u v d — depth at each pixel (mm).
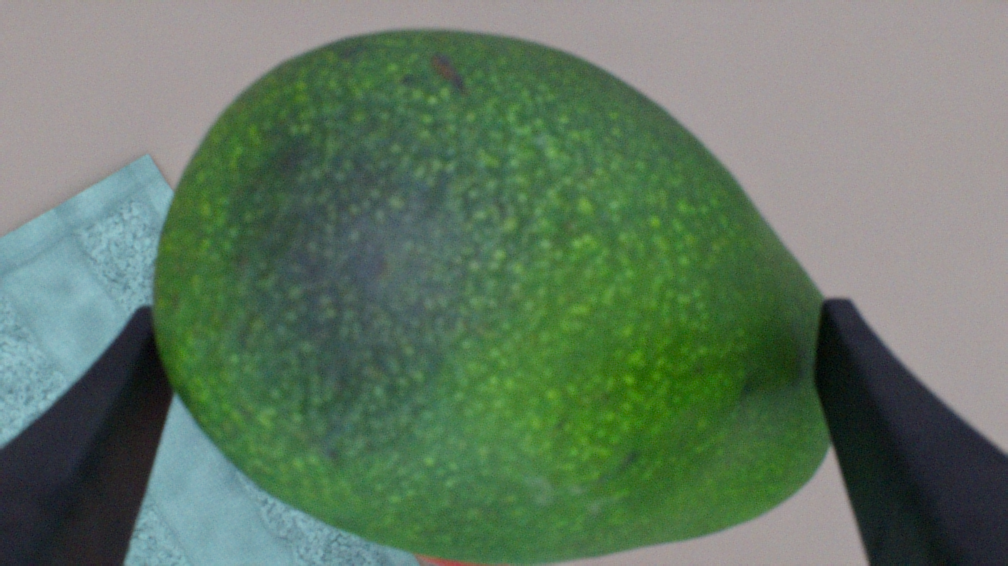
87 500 152
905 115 515
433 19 499
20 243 485
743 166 511
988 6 517
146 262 488
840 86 513
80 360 487
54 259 486
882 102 515
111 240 487
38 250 485
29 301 485
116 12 490
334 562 497
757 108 511
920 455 149
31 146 488
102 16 489
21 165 488
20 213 488
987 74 518
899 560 150
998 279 520
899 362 168
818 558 517
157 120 492
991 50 518
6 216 488
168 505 491
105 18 489
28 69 488
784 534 515
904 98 515
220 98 493
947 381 519
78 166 490
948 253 518
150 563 491
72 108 489
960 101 517
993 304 520
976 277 519
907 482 148
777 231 512
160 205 488
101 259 487
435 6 499
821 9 512
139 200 488
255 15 494
